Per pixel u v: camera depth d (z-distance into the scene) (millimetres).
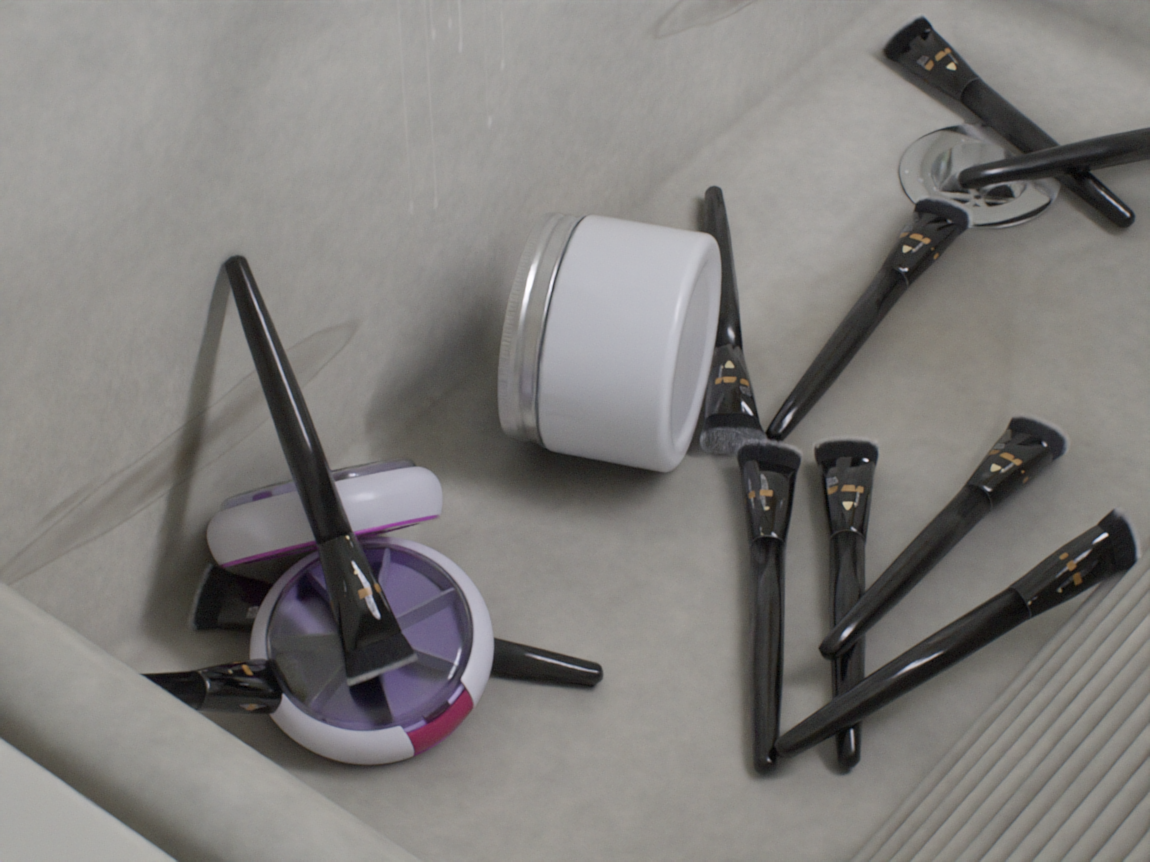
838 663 1098
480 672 1081
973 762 1023
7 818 708
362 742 1067
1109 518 1096
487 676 1086
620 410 1130
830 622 1117
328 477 1063
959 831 935
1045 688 1023
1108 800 850
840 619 1112
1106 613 1071
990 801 942
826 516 1153
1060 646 1084
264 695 1069
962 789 991
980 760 1001
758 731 1078
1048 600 1089
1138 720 893
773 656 1100
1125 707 921
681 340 1138
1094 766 882
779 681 1095
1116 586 1081
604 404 1130
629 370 1123
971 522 1143
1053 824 867
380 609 1061
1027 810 894
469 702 1078
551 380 1132
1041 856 837
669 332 1119
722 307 1233
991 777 972
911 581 1117
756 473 1163
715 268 1177
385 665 1058
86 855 700
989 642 1086
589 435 1143
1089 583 1096
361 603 1058
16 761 720
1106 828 820
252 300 1064
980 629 1082
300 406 1063
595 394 1129
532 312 1131
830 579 1131
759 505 1151
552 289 1134
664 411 1126
